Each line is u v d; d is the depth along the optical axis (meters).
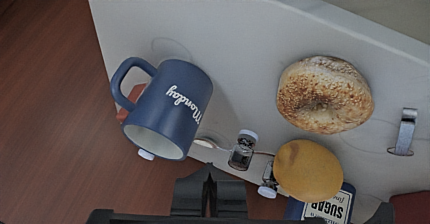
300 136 0.414
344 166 0.436
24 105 0.664
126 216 0.200
